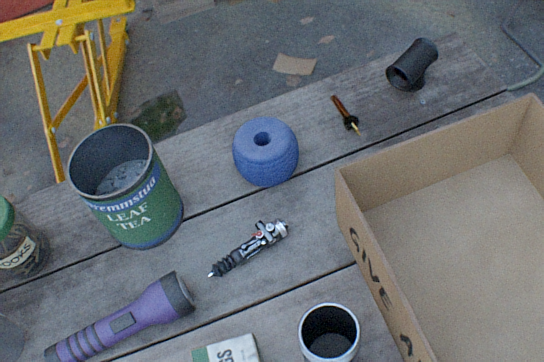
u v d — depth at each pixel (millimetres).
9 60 2254
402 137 696
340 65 1896
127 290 628
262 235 609
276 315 582
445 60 765
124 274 642
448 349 524
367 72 774
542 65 1639
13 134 1968
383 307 535
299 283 602
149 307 562
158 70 2035
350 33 1988
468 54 765
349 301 578
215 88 1925
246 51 2017
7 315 631
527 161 613
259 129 658
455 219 609
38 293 643
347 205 540
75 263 668
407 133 698
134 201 571
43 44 1491
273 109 759
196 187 701
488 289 553
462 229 600
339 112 737
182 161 730
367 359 537
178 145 748
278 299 593
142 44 2147
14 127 1990
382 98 740
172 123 1855
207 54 2042
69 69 2137
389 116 719
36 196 737
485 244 584
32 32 1531
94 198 550
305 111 748
